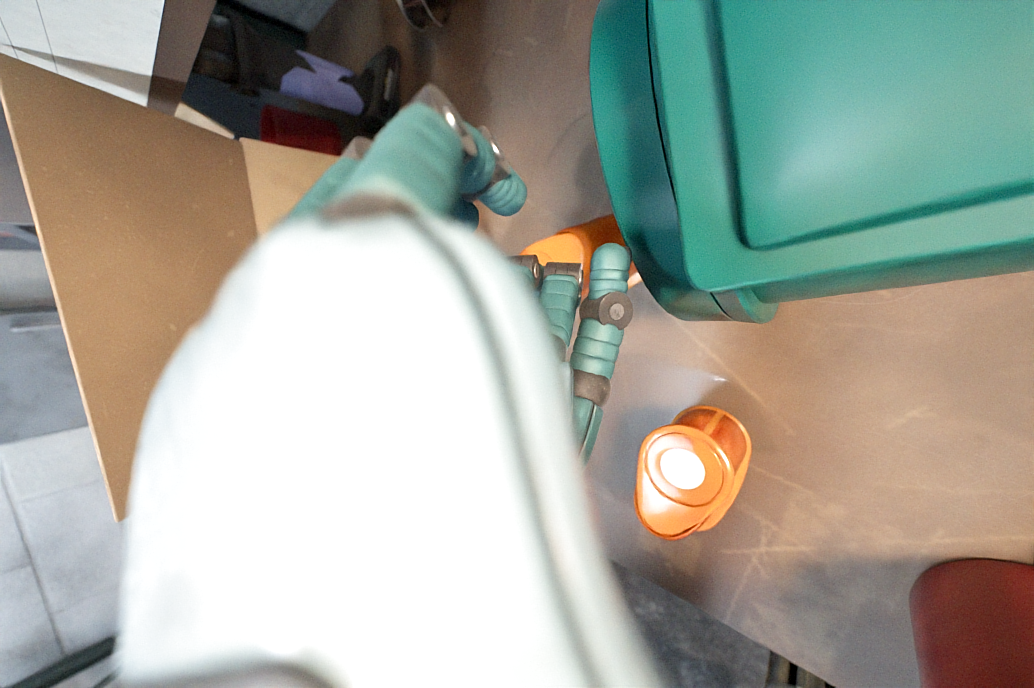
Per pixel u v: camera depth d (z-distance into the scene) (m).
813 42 0.062
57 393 1.041
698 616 1.233
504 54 0.347
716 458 0.212
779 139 0.068
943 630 0.170
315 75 0.398
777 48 0.066
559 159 0.324
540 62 0.322
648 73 0.111
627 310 0.129
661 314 0.285
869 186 0.062
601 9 0.132
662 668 1.365
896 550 0.214
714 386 0.267
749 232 0.076
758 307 0.148
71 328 0.212
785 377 0.237
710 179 0.082
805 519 0.242
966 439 0.188
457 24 0.381
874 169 0.061
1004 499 0.183
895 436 0.206
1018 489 0.179
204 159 0.283
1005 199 0.055
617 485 0.338
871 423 0.212
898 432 0.205
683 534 0.229
